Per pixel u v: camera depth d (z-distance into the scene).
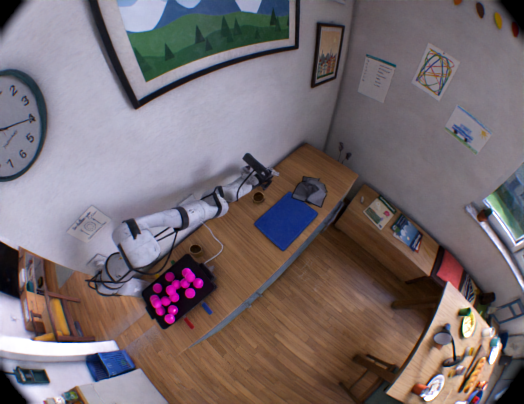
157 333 1.245
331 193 0.999
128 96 0.322
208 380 1.016
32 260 1.244
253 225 0.920
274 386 0.985
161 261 0.826
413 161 1.015
